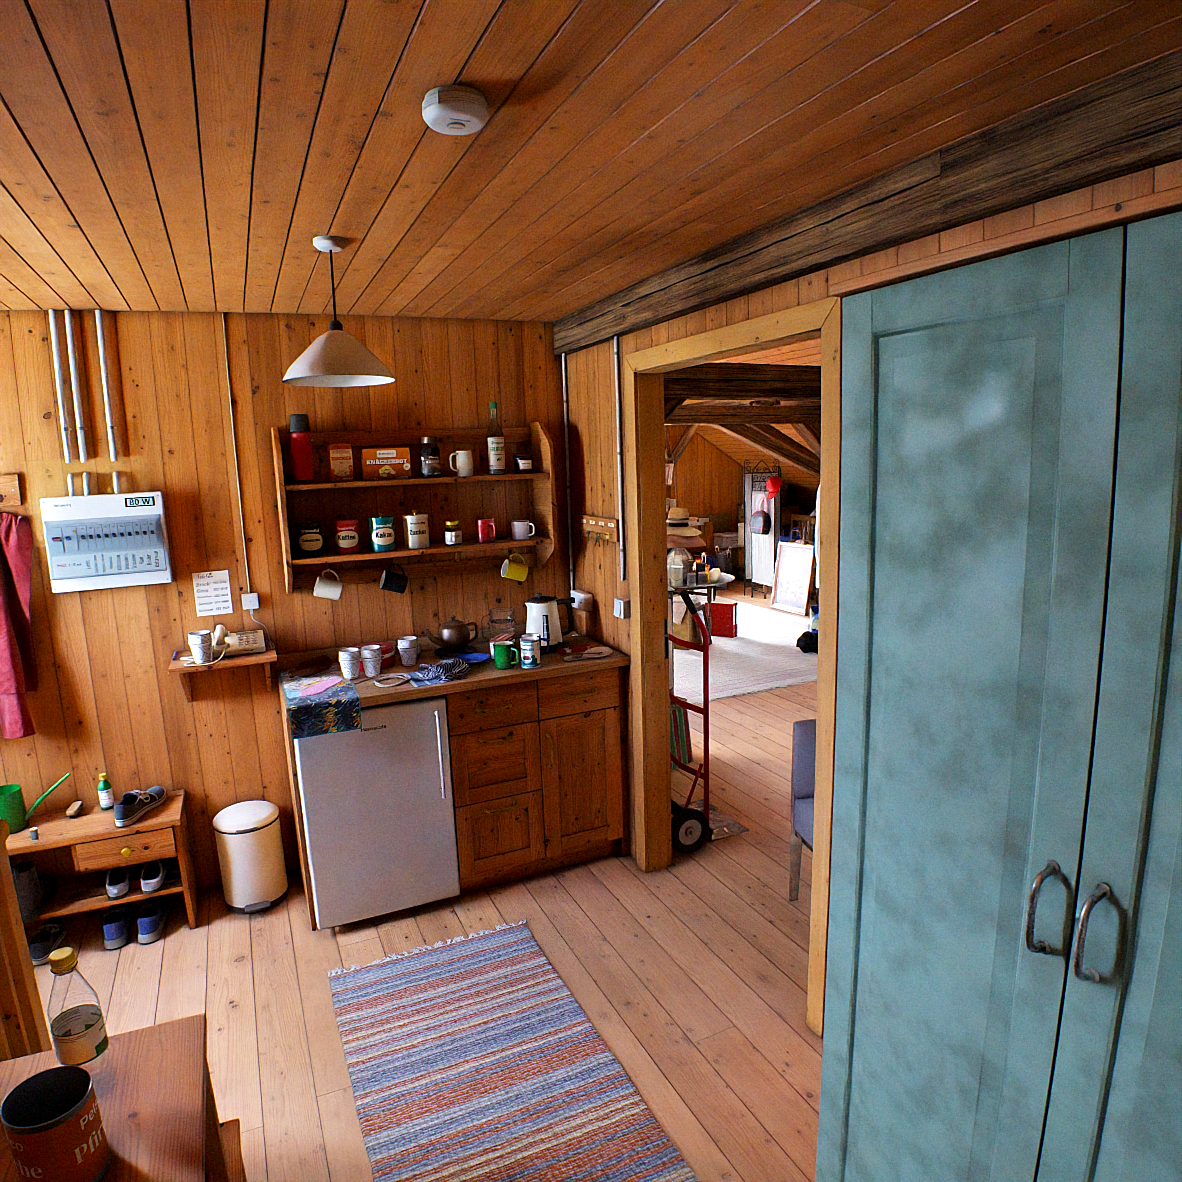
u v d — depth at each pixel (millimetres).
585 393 3255
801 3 989
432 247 2136
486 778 2969
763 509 8743
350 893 2779
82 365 2668
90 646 2803
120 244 1917
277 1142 1884
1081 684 983
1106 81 1190
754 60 1144
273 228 1880
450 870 2934
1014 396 1031
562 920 2851
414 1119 1952
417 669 3030
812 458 7901
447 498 3302
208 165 1454
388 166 1522
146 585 2857
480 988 2472
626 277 2587
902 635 1262
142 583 2789
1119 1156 972
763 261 2057
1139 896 937
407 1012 2364
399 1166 1809
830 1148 1552
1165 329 842
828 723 2050
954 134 1428
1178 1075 895
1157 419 862
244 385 2905
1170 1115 905
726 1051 2168
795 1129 1886
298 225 1869
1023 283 997
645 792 3105
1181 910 885
